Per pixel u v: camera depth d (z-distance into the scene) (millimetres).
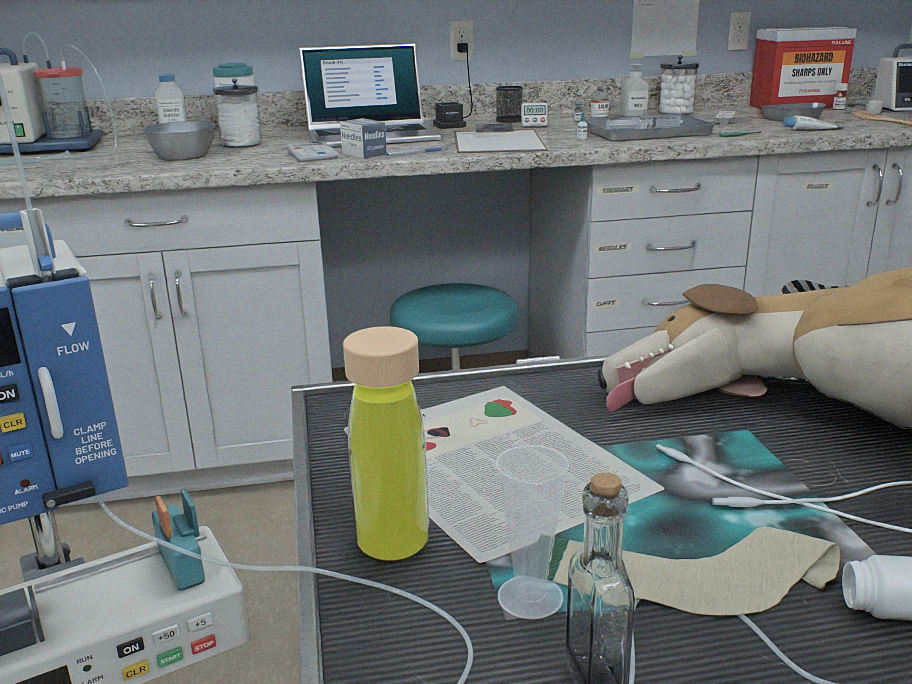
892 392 878
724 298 1009
